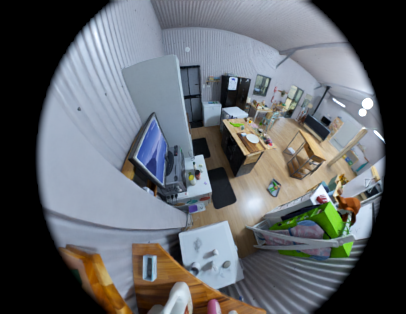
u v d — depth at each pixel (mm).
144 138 528
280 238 650
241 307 160
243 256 1077
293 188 1817
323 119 3764
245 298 328
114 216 187
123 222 217
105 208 162
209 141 2864
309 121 3643
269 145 1470
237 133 1607
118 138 439
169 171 821
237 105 2884
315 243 269
